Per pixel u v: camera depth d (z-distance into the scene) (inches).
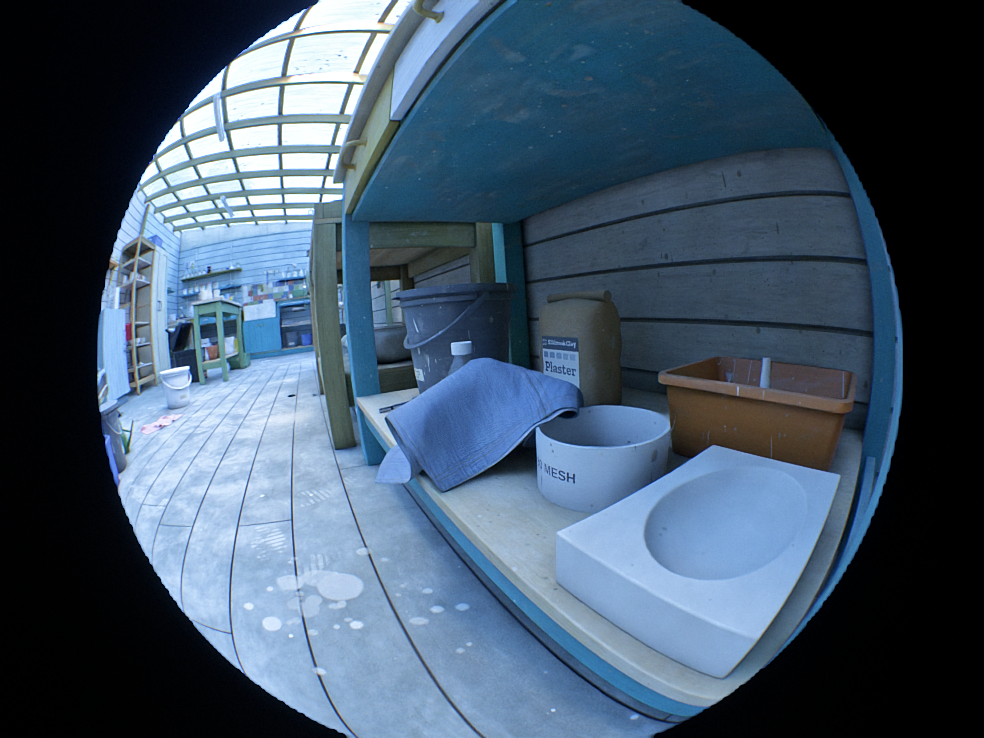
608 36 8.67
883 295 9.06
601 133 18.46
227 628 10.26
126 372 71.45
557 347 26.95
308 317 231.24
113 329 56.78
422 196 29.80
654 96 13.11
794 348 18.96
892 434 2.09
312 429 51.53
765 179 18.02
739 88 9.63
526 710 9.28
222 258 191.34
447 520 16.99
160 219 118.81
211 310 102.78
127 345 84.37
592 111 15.69
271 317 199.26
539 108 15.62
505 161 23.32
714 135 16.03
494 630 15.07
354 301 35.68
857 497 9.25
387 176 23.71
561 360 26.76
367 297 36.34
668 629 5.58
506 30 8.79
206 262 184.42
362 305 36.16
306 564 19.72
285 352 206.54
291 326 225.43
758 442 12.80
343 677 10.38
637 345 32.44
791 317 18.89
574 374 25.69
